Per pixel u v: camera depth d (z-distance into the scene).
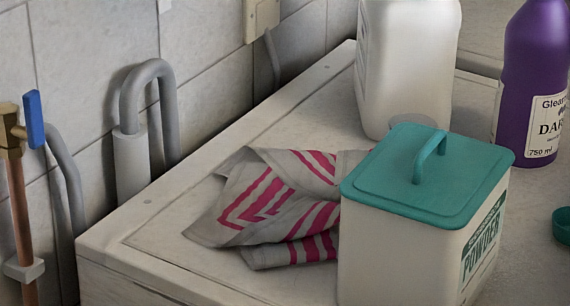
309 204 1.198
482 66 1.559
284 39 1.571
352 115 1.424
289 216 1.197
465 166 1.054
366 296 1.063
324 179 1.264
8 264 1.182
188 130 1.423
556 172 1.316
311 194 1.229
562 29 1.234
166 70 1.271
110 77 1.249
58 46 1.159
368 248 1.034
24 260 1.173
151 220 1.217
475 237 1.032
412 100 1.332
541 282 1.137
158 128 1.362
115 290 1.186
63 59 1.171
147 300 1.164
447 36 1.291
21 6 1.095
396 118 1.343
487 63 1.556
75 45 1.181
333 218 1.169
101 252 1.170
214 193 1.264
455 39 1.300
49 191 1.217
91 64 1.214
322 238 1.180
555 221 1.209
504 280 1.139
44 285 1.261
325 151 1.347
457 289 1.026
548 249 1.186
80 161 1.248
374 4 1.286
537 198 1.268
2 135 1.092
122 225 1.207
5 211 1.165
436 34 1.287
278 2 1.500
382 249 1.026
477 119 1.420
